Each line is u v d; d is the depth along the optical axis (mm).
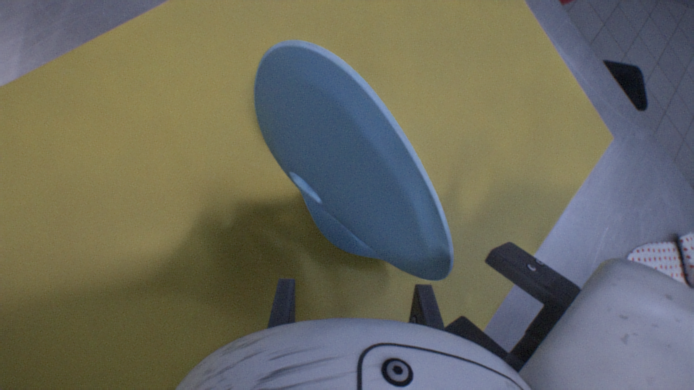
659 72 2080
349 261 204
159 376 162
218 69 190
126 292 161
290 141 143
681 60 2194
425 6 251
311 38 214
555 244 272
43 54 163
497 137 261
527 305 254
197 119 183
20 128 155
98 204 162
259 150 193
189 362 167
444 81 249
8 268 147
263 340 65
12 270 147
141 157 171
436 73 247
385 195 133
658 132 1994
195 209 177
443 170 238
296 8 213
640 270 96
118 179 166
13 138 153
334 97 101
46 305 150
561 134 288
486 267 241
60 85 162
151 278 166
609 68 1347
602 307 91
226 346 69
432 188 117
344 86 97
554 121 287
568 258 276
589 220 291
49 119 159
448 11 259
